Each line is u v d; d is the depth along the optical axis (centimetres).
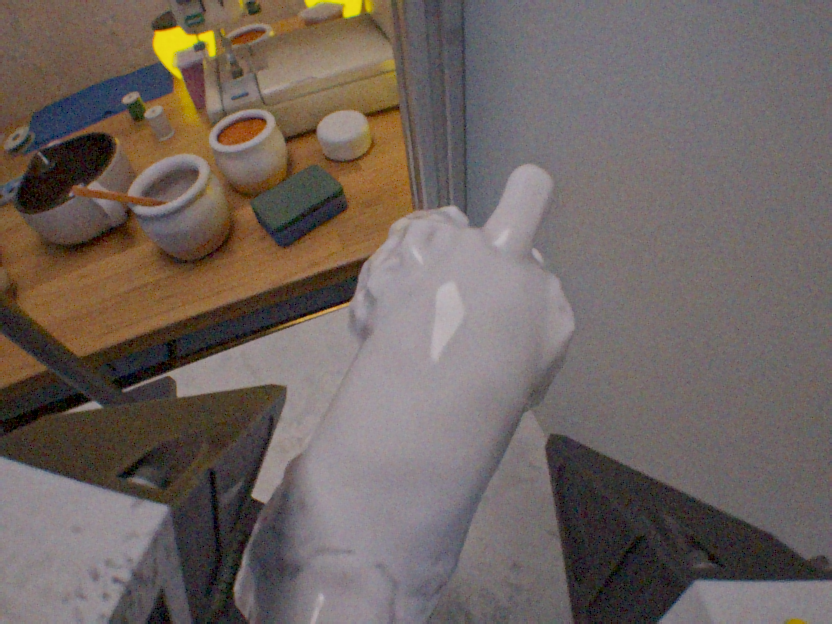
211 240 51.1
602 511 8.7
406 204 54.9
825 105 7.7
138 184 48.2
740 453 13.7
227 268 51.9
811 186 8.7
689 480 17.1
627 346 18.6
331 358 38.0
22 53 74.8
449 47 22.3
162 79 79.4
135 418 7.8
